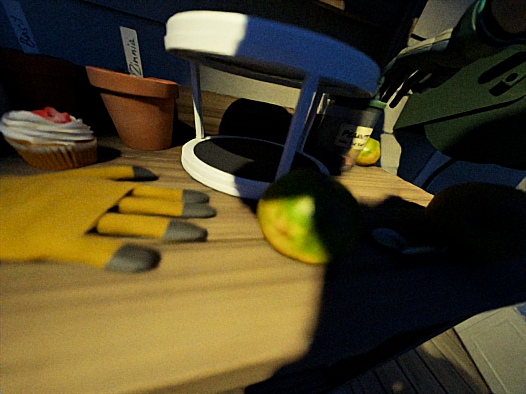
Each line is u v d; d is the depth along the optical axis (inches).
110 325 3.28
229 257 5.06
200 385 5.04
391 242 7.09
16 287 3.51
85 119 15.45
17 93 8.31
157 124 9.90
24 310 3.23
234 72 11.58
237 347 3.34
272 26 4.62
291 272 5.01
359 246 6.55
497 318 32.46
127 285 3.92
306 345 3.59
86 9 12.15
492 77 14.60
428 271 6.09
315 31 15.43
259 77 12.34
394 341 13.64
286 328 3.77
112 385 2.68
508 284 6.27
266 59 4.91
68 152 7.06
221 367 3.10
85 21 12.41
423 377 30.77
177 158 10.39
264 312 3.96
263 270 4.90
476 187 6.18
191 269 4.53
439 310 4.84
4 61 7.49
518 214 5.20
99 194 5.37
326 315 4.16
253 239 6.04
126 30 9.20
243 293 4.25
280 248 4.70
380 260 6.11
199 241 5.55
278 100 17.90
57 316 3.25
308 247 4.26
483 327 33.99
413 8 13.62
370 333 4.06
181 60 14.64
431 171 28.53
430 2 16.00
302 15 14.67
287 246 4.49
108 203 5.11
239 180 7.68
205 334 3.42
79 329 3.15
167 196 6.38
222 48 5.00
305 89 5.40
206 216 6.11
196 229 5.25
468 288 5.75
